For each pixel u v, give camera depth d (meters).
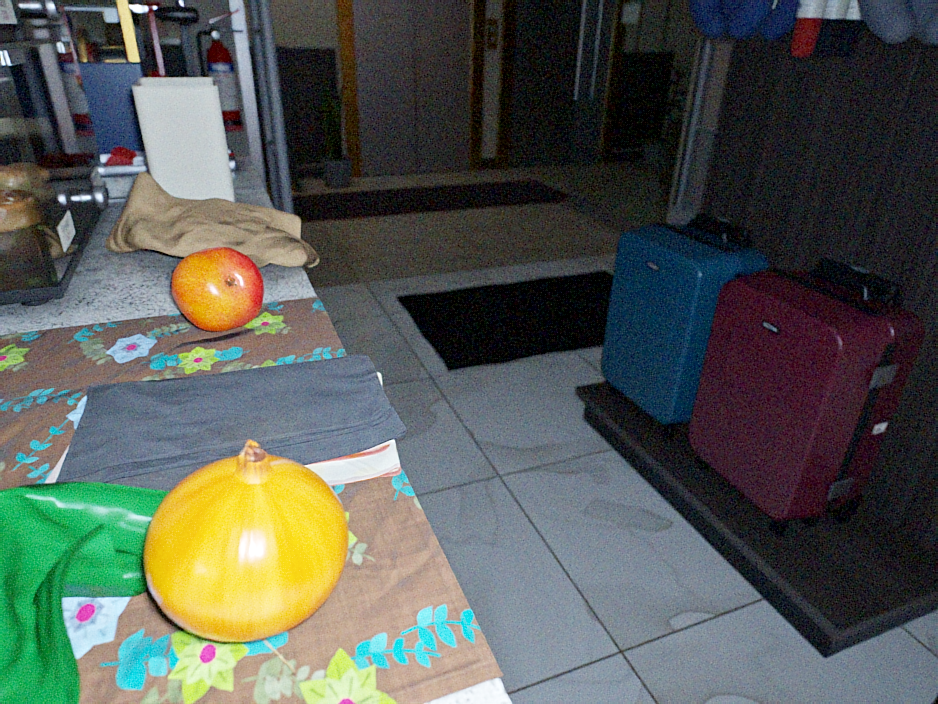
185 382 0.442
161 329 0.539
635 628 1.343
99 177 0.848
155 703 0.242
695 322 1.557
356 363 0.472
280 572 0.232
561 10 5.413
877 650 1.307
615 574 1.476
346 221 4.136
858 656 1.293
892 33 1.126
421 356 2.444
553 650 1.291
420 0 4.964
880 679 1.248
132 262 0.692
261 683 0.250
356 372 0.459
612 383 1.913
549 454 1.892
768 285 1.358
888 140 1.341
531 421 2.051
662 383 1.693
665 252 1.594
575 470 1.825
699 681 1.236
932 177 1.271
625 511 1.672
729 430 1.478
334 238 3.795
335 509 0.263
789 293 1.317
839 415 1.246
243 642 0.267
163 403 0.417
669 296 1.608
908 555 1.387
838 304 1.256
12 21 0.550
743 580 1.468
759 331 1.346
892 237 1.366
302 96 4.953
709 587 1.447
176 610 0.231
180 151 0.767
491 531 1.595
